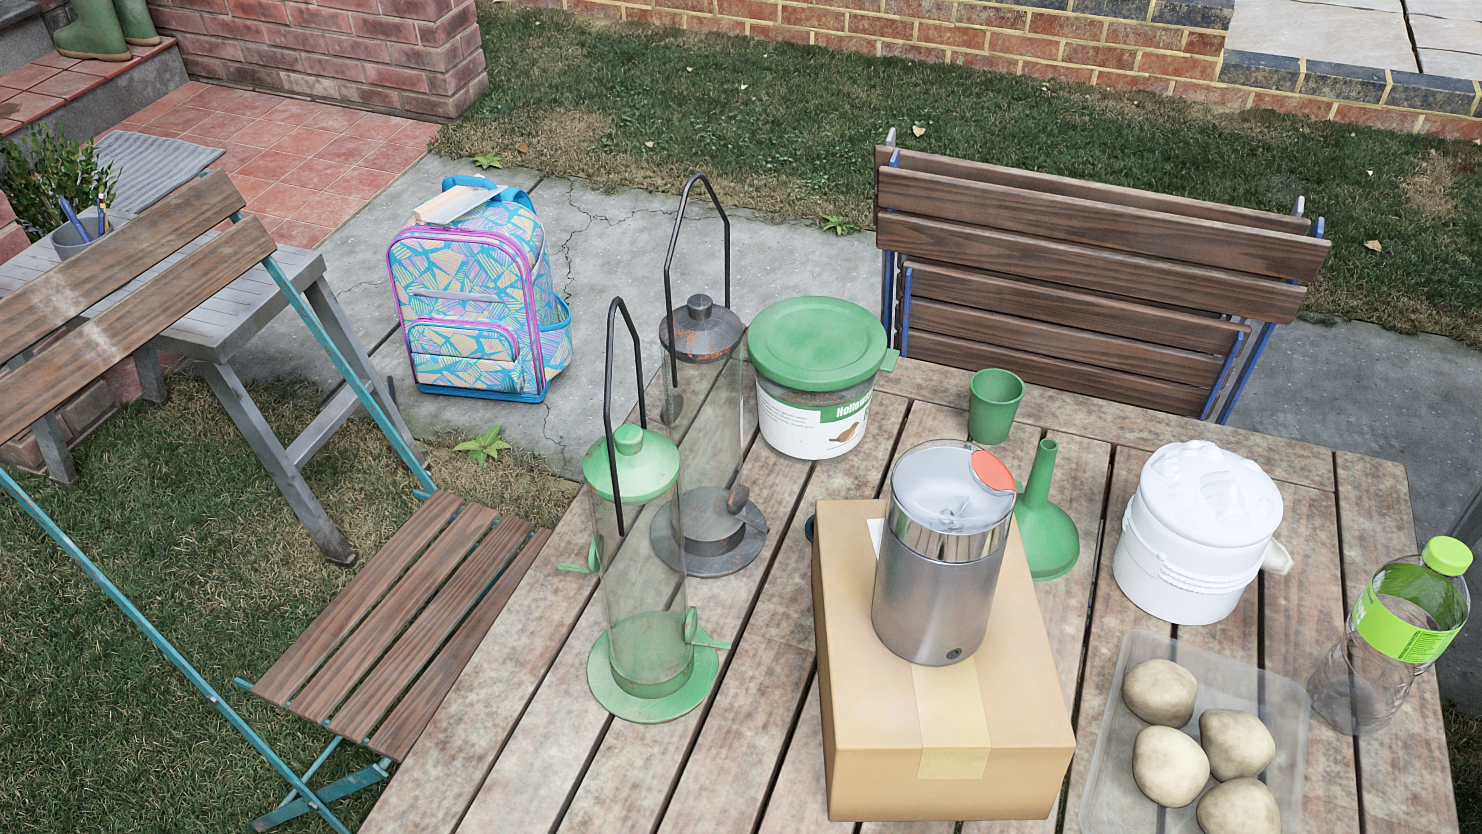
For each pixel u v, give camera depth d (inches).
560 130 124.37
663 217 111.75
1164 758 31.46
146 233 46.41
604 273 104.15
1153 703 33.00
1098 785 32.96
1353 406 88.94
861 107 126.34
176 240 47.45
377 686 47.72
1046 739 29.31
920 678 30.79
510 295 82.47
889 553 29.28
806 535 40.09
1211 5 118.01
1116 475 42.96
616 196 114.99
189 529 79.11
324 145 123.61
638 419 45.61
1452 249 103.97
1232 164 114.59
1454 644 71.15
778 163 118.01
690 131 123.27
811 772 33.35
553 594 38.61
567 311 89.09
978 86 128.38
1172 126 120.28
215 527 79.32
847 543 34.64
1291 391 90.41
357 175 118.36
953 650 30.60
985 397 44.67
